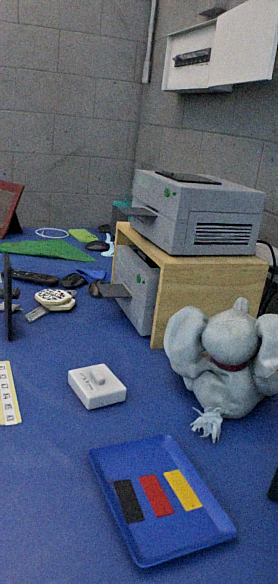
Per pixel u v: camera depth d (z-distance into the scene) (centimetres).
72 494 54.9
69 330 97.1
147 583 44.4
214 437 67.0
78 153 218.2
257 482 60.1
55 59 195.8
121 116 217.1
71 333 95.9
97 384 74.2
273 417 75.0
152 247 95.1
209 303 93.2
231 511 54.8
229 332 66.4
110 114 215.0
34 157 211.9
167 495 56.0
